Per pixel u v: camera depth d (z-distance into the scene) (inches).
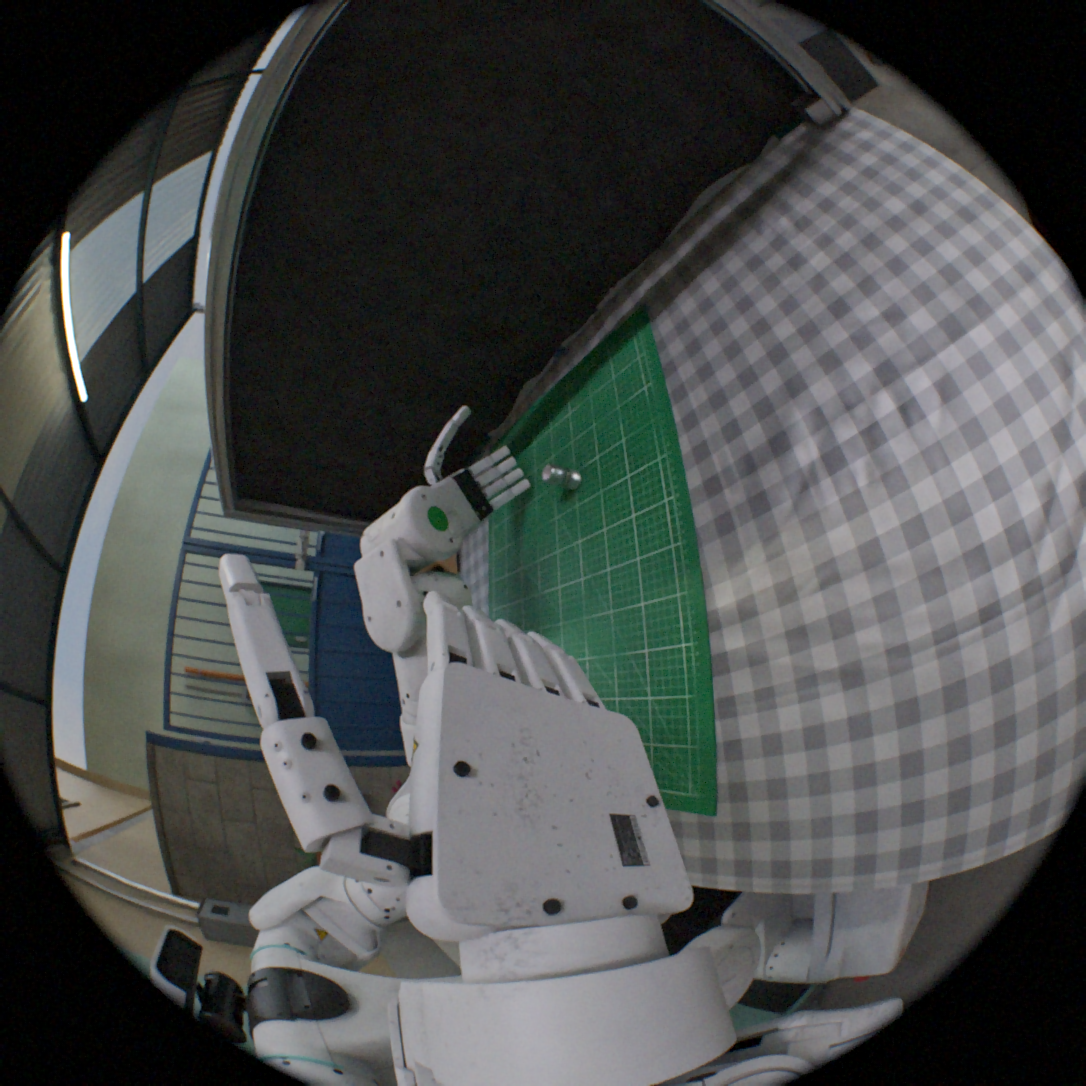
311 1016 4.47
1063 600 3.84
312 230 15.10
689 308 16.92
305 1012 4.51
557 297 22.37
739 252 14.34
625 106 11.27
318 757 3.15
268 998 4.52
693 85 9.37
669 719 15.13
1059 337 2.92
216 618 172.64
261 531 205.75
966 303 6.14
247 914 36.27
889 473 9.35
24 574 31.15
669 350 17.88
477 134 12.28
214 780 55.83
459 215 16.78
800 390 12.16
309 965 8.16
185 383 199.91
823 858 8.37
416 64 7.99
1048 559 4.49
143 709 126.71
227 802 55.32
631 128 12.64
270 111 6.77
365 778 75.22
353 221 15.52
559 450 24.59
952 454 7.48
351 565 97.23
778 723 11.38
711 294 15.79
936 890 14.61
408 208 15.78
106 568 136.32
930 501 8.14
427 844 3.13
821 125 8.64
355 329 22.55
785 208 11.91
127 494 156.46
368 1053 3.73
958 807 5.24
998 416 5.94
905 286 8.10
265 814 59.09
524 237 18.60
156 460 174.73
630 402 19.72
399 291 20.68
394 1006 2.33
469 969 2.27
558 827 3.68
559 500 23.86
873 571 9.60
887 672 8.67
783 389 12.76
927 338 7.79
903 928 10.10
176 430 188.41
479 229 17.81
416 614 15.19
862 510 10.10
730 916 13.91
